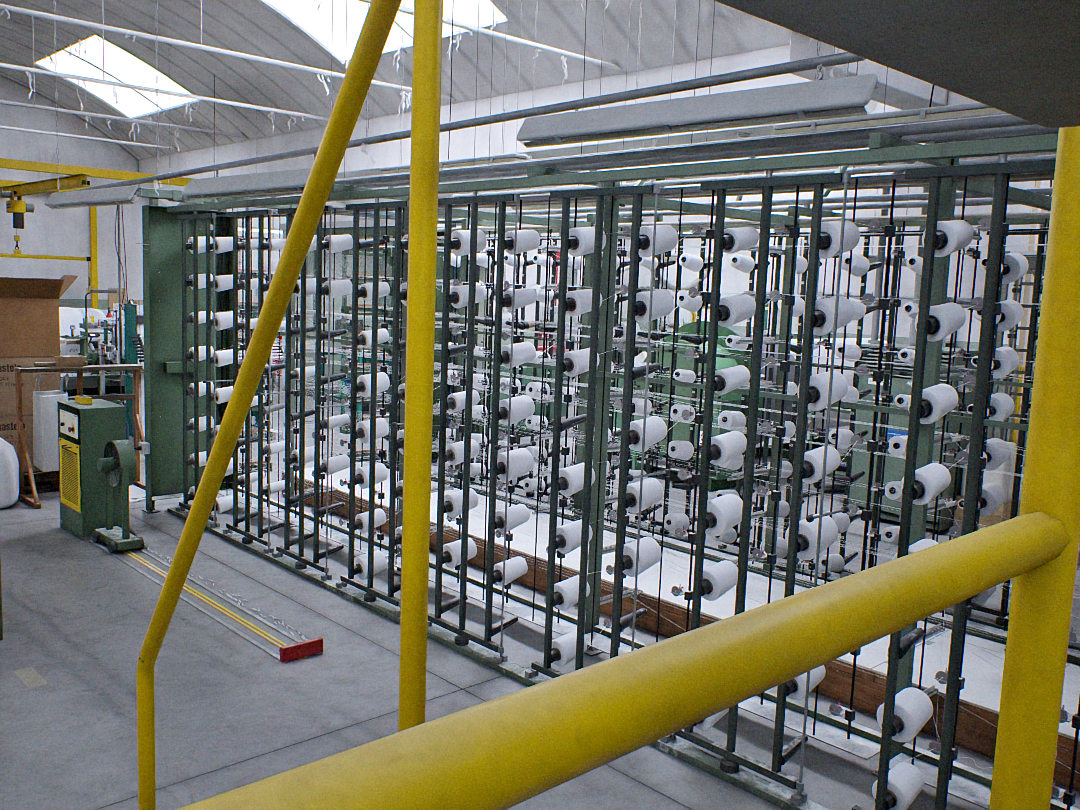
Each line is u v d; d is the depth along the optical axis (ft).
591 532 14.421
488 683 14.533
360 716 13.270
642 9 25.662
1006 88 1.104
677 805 11.288
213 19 35.537
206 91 42.667
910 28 0.876
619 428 34.364
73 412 22.244
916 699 10.618
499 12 28.550
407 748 0.765
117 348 35.631
